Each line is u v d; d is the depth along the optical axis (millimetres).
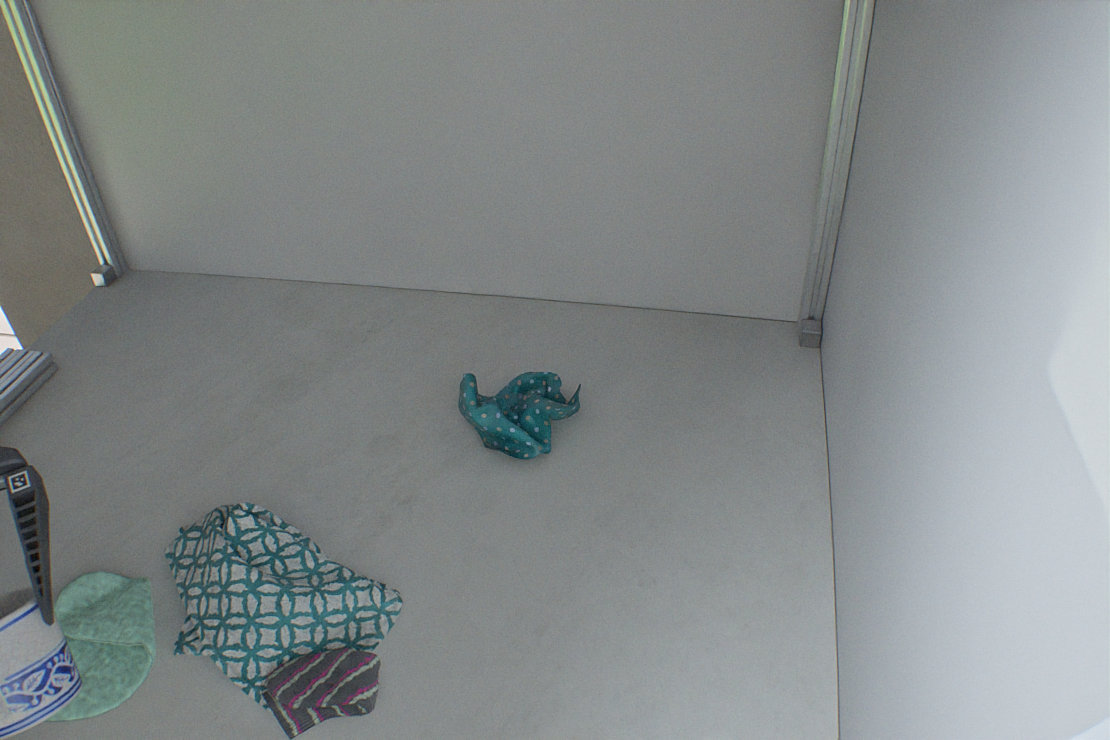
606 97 959
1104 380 267
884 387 642
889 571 553
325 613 726
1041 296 333
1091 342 280
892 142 682
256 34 991
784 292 1080
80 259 1485
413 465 909
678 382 1010
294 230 1183
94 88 1089
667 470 889
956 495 426
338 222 1158
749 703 660
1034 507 318
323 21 964
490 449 926
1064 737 258
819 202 957
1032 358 338
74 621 722
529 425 917
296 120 1063
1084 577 264
